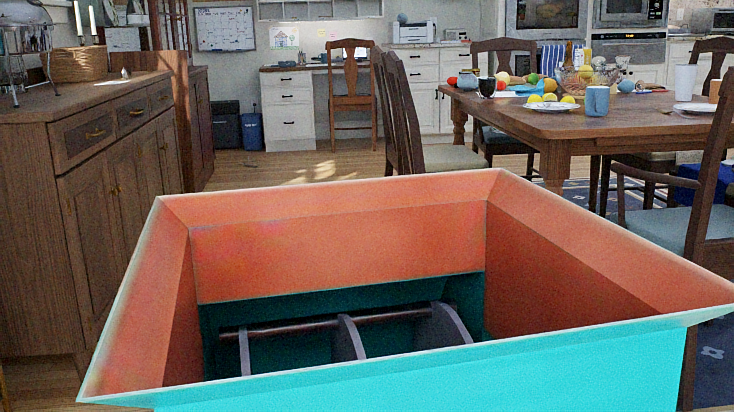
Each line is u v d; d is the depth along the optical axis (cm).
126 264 231.8
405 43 564.1
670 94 273.4
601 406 33.3
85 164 194.9
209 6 576.4
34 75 268.4
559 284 46.2
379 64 283.9
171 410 27.7
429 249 58.5
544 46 549.1
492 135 351.2
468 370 30.7
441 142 585.3
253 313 69.3
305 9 587.1
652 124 197.4
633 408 33.9
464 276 66.2
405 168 256.4
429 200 57.5
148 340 31.9
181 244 48.0
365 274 57.7
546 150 205.2
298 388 28.8
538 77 324.6
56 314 186.3
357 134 625.4
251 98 605.5
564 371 32.1
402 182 58.1
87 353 193.2
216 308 66.8
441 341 62.7
